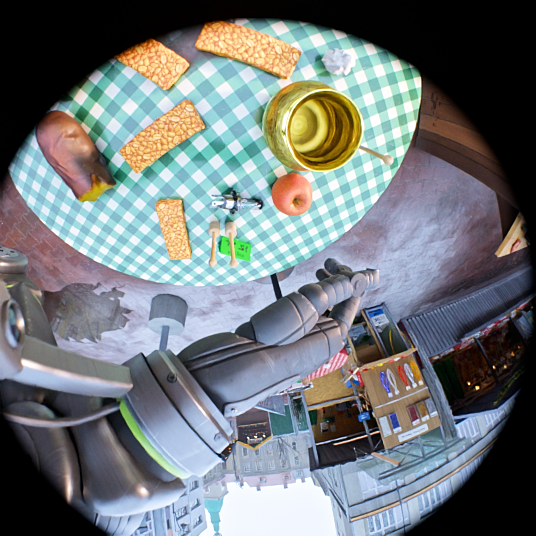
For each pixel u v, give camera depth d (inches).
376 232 65.11
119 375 2.24
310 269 77.40
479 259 86.74
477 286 118.29
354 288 3.99
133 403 2.15
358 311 112.95
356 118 5.48
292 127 8.27
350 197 12.15
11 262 5.11
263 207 12.26
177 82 5.88
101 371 1.98
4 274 4.72
